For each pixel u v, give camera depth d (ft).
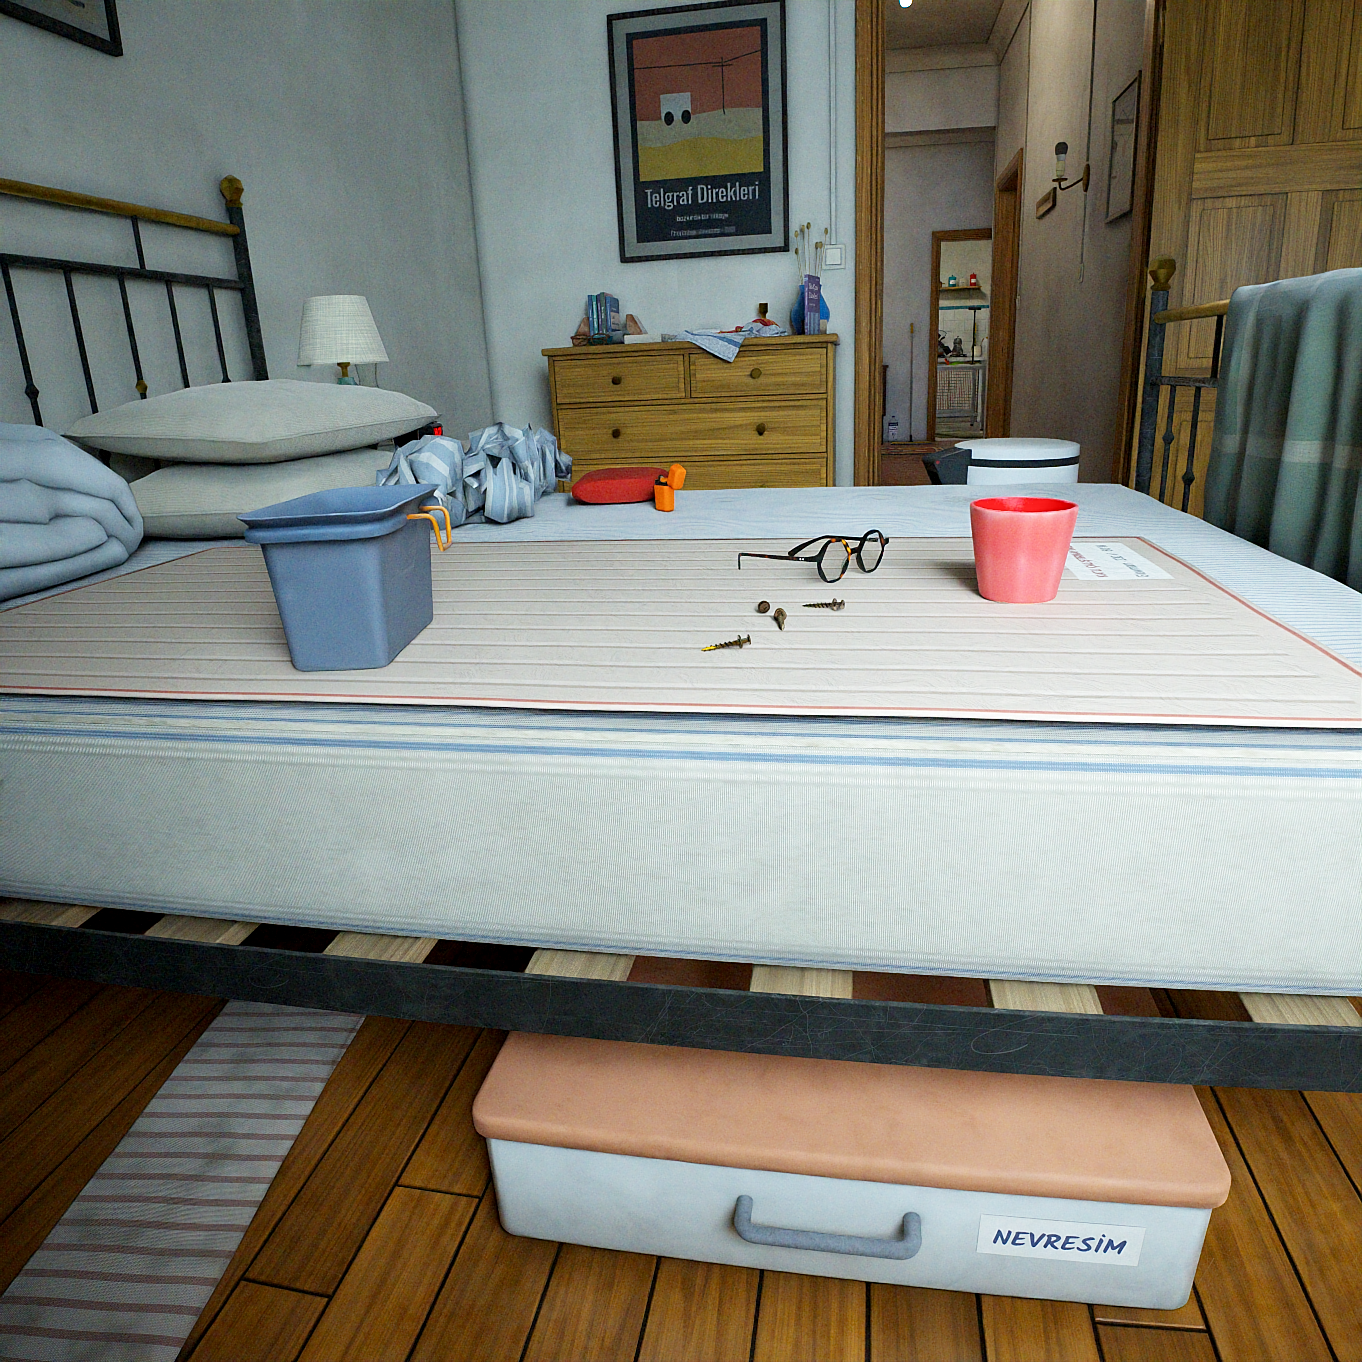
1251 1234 2.653
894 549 3.896
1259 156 8.841
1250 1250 2.602
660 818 2.181
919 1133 2.391
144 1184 3.008
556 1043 2.795
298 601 2.455
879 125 9.822
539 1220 2.637
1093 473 13.025
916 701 2.118
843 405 10.926
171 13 5.869
